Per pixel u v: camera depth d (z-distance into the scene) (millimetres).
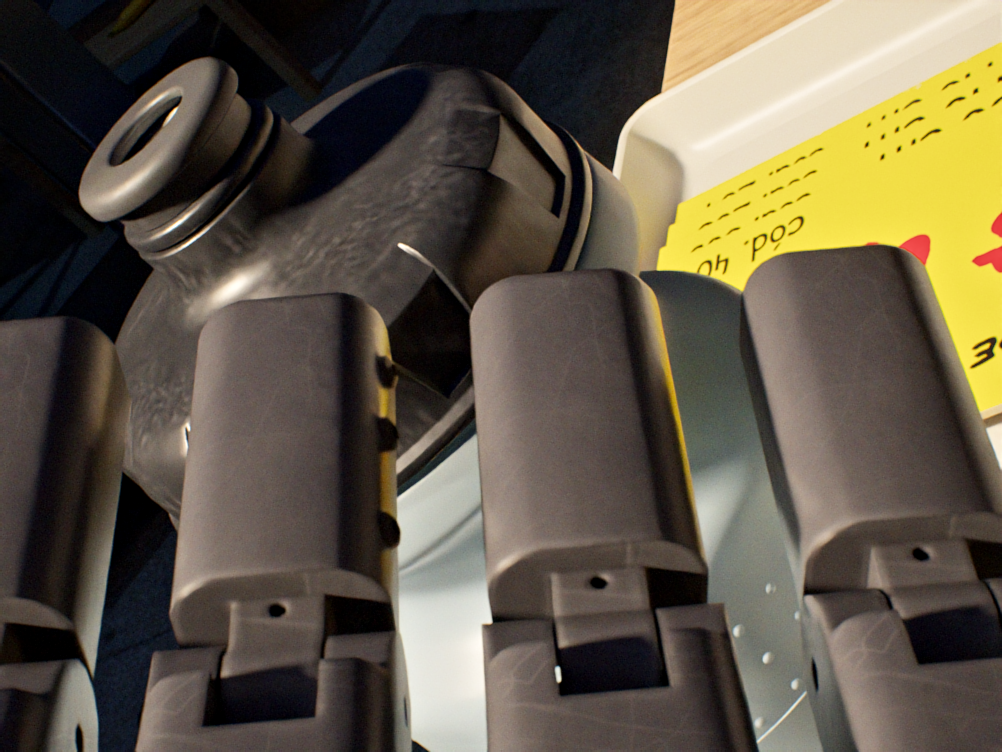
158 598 2288
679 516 113
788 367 122
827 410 118
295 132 205
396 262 188
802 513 114
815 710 110
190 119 193
